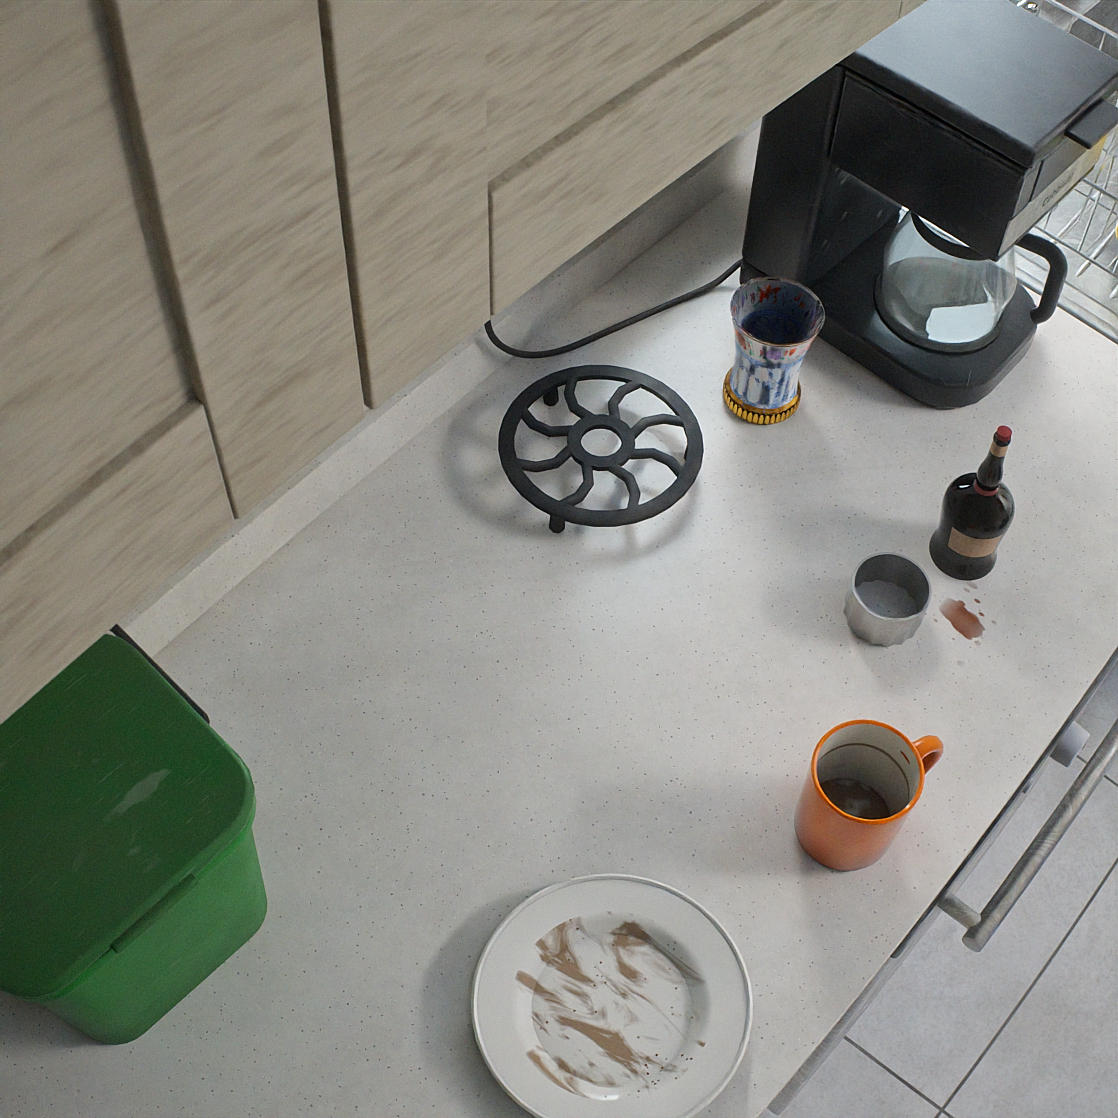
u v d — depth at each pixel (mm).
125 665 908
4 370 424
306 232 498
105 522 501
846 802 1093
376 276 549
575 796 1094
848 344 1338
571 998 998
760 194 1288
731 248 1437
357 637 1163
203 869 848
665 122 655
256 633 1161
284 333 523
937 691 1158
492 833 1073
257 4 408
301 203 486
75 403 461
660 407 1313
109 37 378
